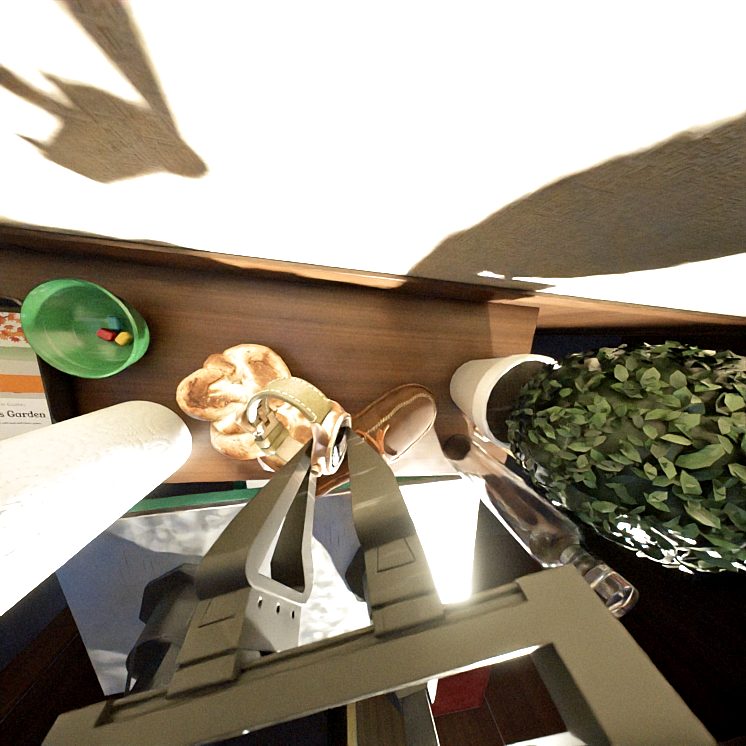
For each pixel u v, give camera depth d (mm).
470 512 483
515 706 831
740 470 104
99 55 62
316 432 108
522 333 364
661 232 128
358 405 348
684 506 116
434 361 351
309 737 1751
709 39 50
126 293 272
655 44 52
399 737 748
